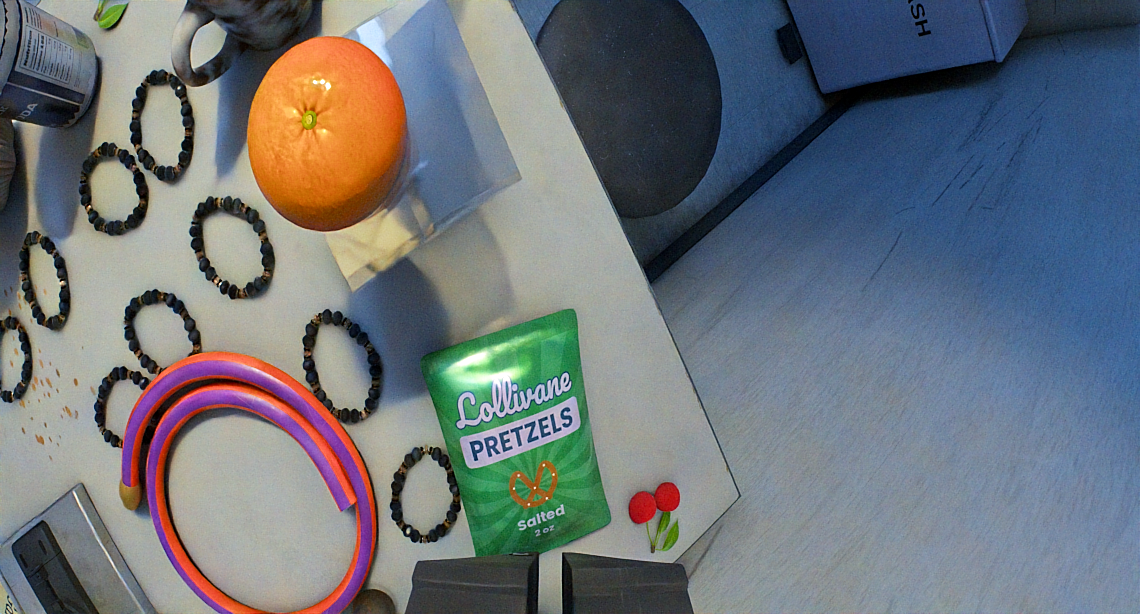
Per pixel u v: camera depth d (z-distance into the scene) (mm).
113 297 233
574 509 345
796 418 509
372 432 318
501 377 315
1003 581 228
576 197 347
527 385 318
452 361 313
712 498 433
